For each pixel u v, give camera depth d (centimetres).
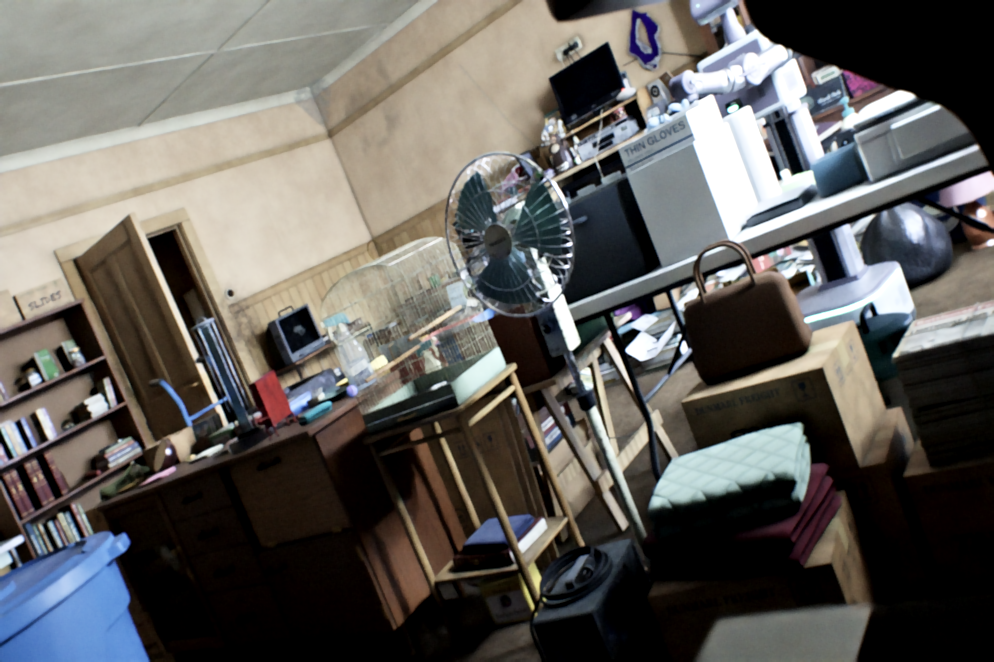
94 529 388.3
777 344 195.4
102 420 567.6
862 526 187.2
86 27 437.1
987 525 173.0
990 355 165.3
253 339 674.2
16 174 568.1
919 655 169.8
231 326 661.3
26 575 195.7
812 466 180.5
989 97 44.0
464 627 282.6
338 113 778.4
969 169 196.7
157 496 328.6
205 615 374.0
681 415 377.5
